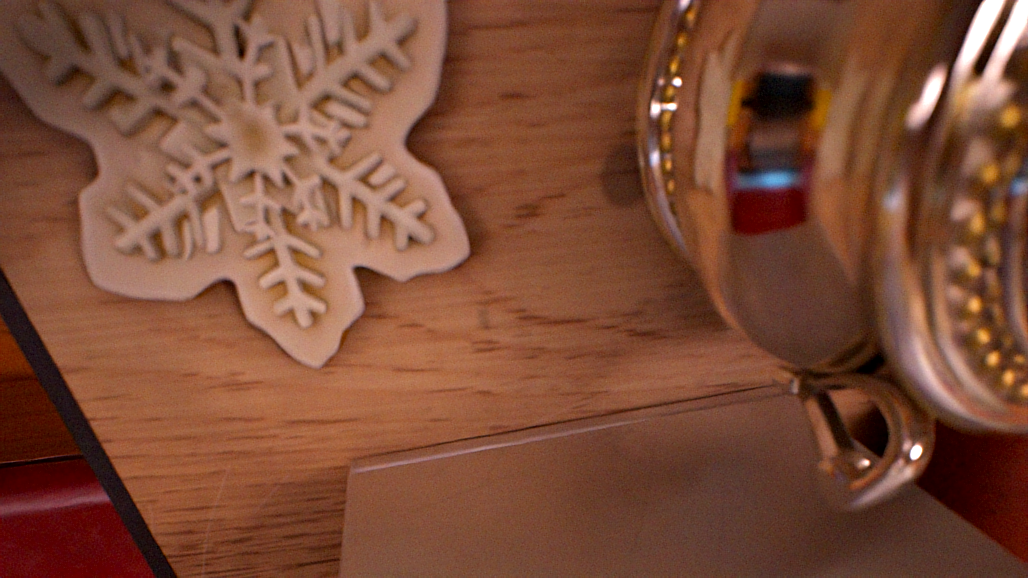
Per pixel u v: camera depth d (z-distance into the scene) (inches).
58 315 5.19
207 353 5.63
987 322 3.01
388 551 5.19
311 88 4.32
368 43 4.25
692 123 3.76
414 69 4.47
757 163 3.49
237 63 4.12
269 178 4.60
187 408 5.89
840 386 4.75
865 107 2.89
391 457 6.52
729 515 5.20
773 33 3.18
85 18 3.88
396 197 4.93
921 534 4.79
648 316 6.36
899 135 2.52
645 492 5.58
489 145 5.13
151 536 6.62
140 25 4.02
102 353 5.44
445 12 4.34
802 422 6.39
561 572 4.79
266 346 5.71
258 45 4.09
